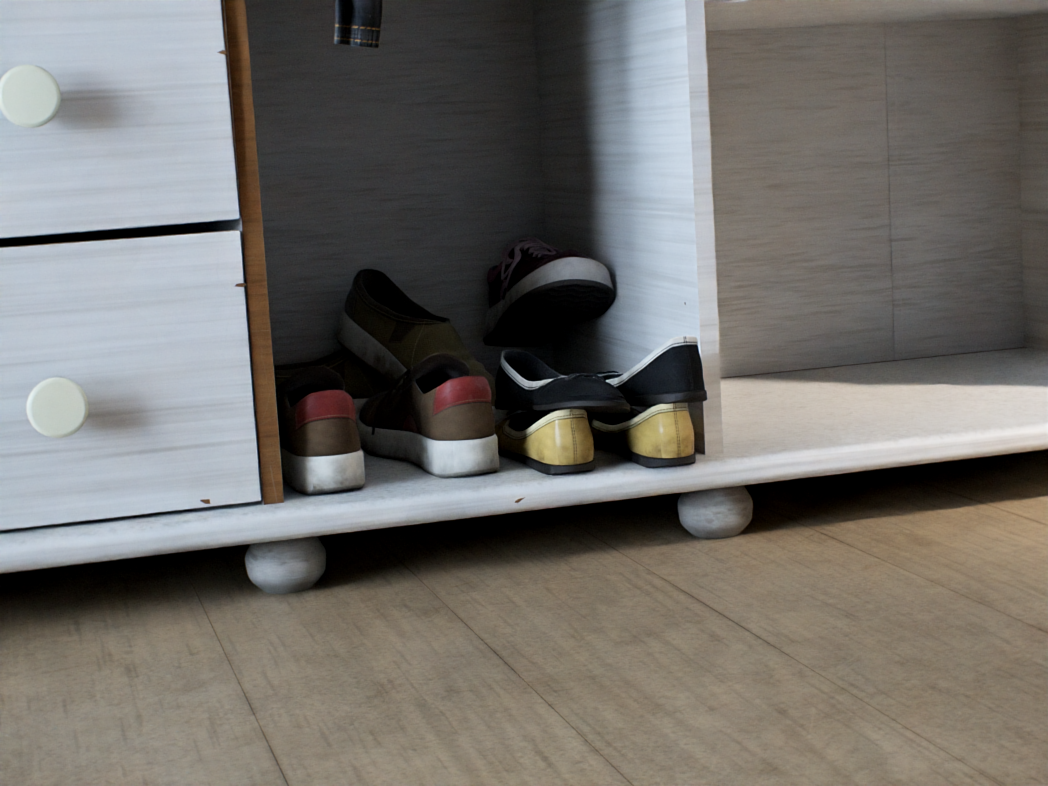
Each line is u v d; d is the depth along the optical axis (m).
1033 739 1.101
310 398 1.567
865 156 2.180
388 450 1.733
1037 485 1.835
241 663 1.367
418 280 2.042
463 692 1.263
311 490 1.573
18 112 1.417
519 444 1.670
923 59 2.187
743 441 1.718
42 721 1.254
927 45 2.187
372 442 1.754
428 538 1.759
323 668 1.341
